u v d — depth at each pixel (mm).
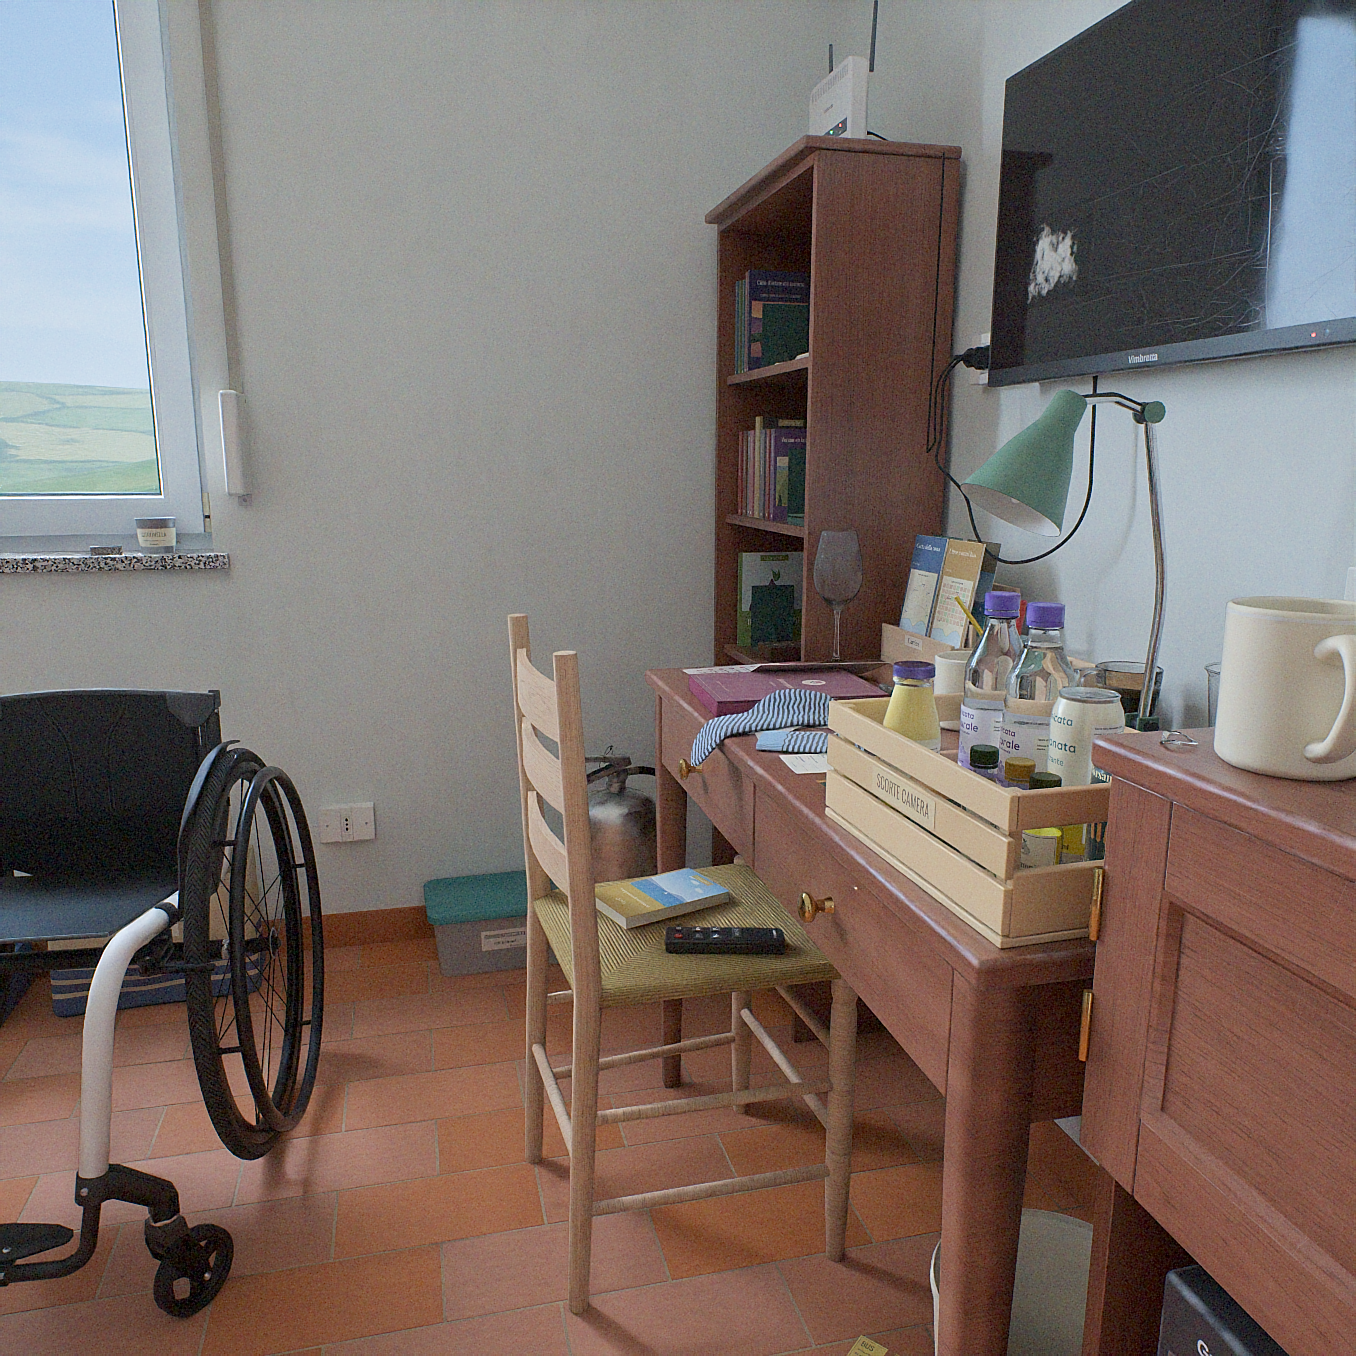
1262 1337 646
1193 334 1206
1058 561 1597
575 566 2412
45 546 2255
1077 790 759
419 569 2332
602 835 2178
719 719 1400
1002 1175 808
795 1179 1451
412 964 2368
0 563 2106
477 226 2221
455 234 2214
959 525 1879
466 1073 1949
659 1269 1479
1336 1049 538
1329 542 1126
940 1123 1805
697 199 2316
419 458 2286
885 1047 2038
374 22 2102
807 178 1836
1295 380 1158
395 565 2318
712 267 2353
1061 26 1528
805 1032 2053
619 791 2232
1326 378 1119
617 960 1407
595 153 2248
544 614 2417
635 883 1616
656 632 2489
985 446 1782
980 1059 782
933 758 845
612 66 2222
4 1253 1301
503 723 2445
